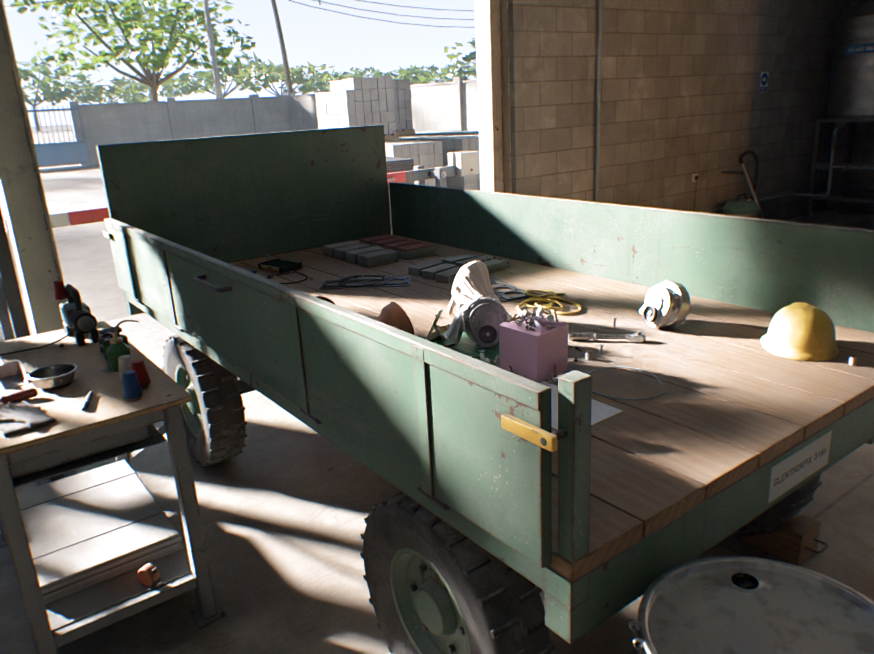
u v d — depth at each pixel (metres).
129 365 2.343
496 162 6.115
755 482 1.676
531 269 3.531
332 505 3.141
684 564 1.478
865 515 2.863
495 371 1.315
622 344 2.416
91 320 2.751
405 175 6.872
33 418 2.073
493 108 5.969
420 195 4.333
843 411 1.899
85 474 3.000
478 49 5.823
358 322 1.672
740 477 1.624
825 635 1.295
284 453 3.639
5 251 3.133
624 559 1.403
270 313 2.115
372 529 2.090
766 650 1.268
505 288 3.205
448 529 1.801
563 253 3.480
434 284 3.342
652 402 1.955
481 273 2.650
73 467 2.148
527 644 1.737
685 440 1.735
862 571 2.539
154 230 3.775
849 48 7.982
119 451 2.235
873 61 7.845
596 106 6.575
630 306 2.837
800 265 2.554
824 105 9.073
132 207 3.684
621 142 6.890
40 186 4.042
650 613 1.373
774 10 7.960
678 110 7.313
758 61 7.985
